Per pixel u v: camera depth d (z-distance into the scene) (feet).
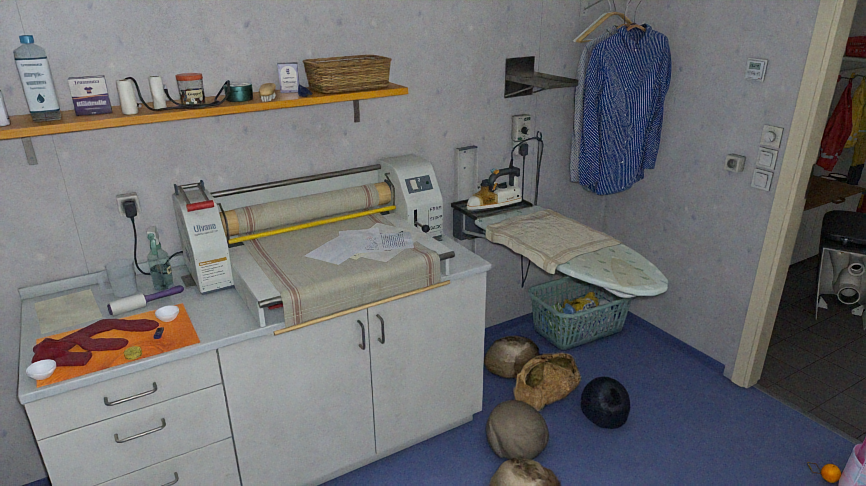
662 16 9.217
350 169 7.948
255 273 6.466
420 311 7.221
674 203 9.775
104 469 5.857
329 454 7.269
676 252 9.952
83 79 5.944
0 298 6.606
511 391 9.348
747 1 8.060
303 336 6.496
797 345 10.442
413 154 8.356
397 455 8.120
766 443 8.276
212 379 6.117
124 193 6.880
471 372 8.049
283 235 7.334
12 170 6.254
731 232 9.008
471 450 8.195
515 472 7.141
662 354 10.225
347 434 7.305
